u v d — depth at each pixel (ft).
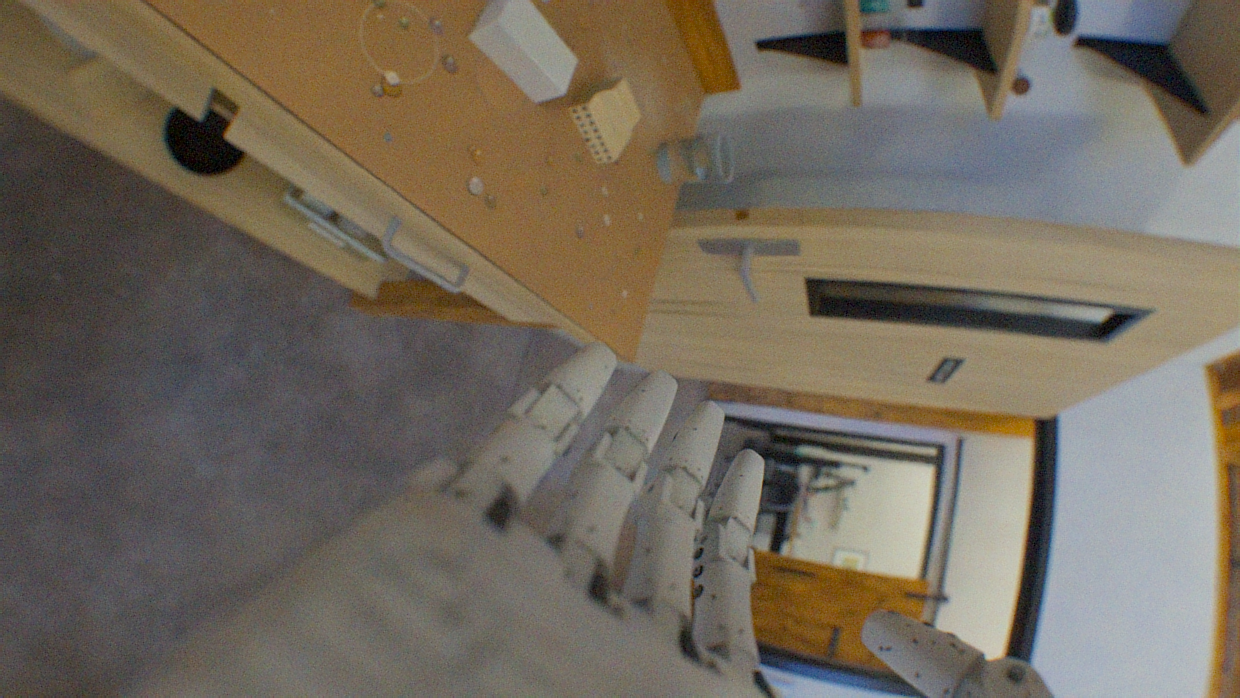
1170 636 2.490
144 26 0.332
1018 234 1.670
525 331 5.295
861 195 3.145
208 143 1.539
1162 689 2.307
